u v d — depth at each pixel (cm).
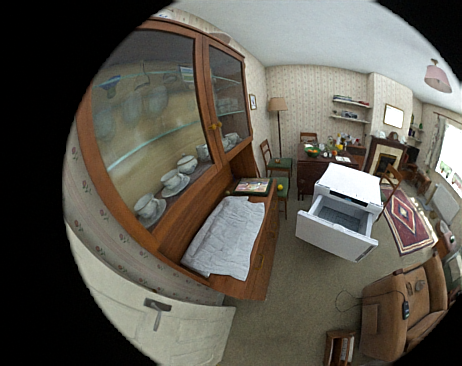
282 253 130.2
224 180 99.5
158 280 30.8
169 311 18.9
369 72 116.6
